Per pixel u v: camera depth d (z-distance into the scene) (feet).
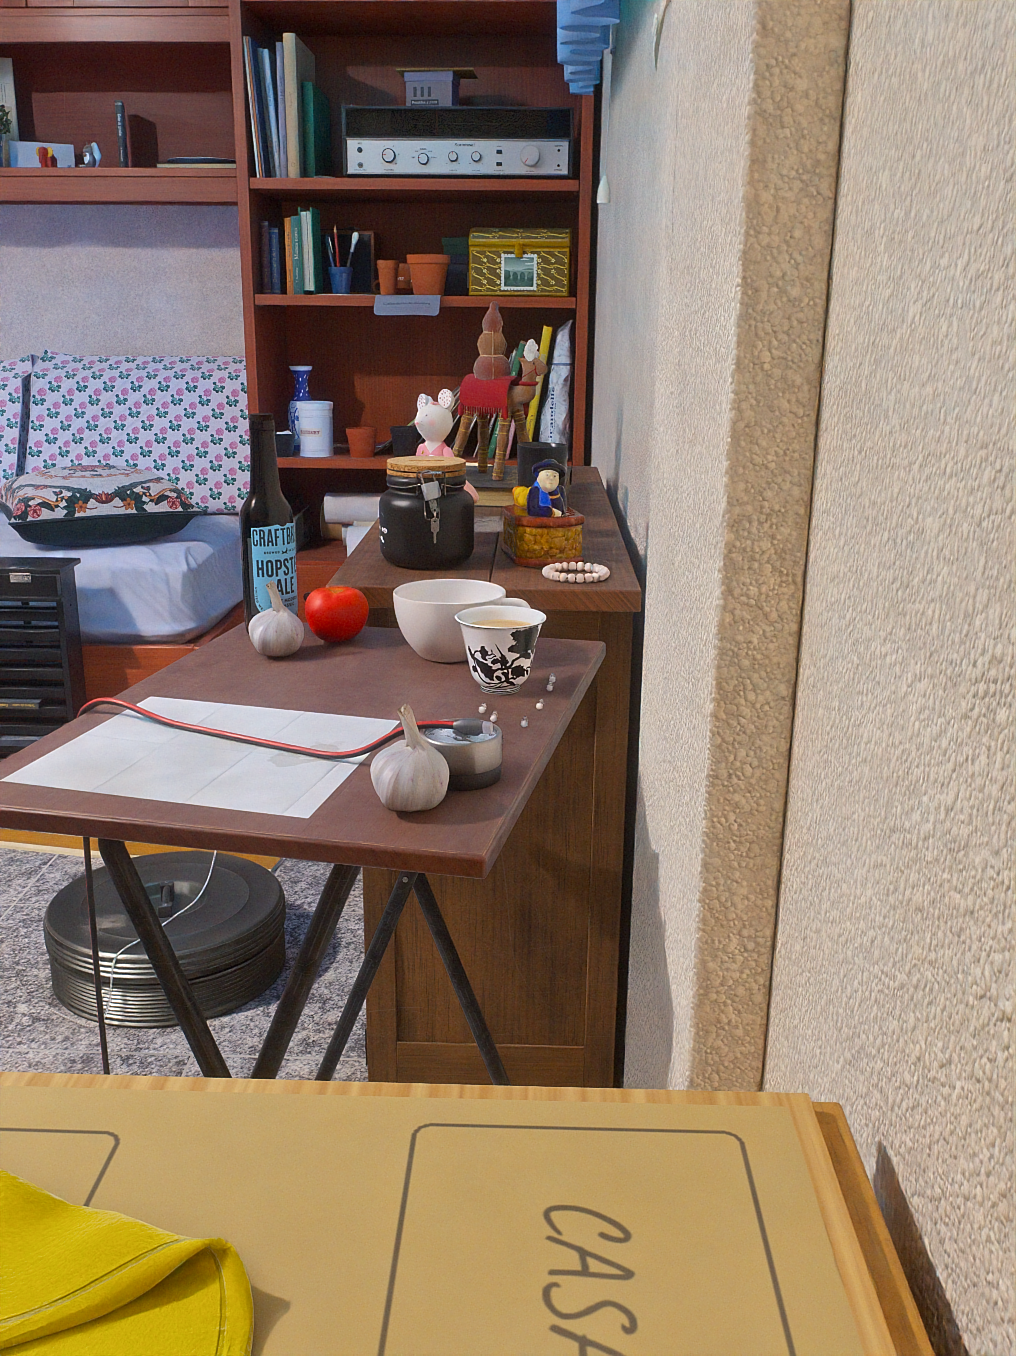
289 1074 5.894
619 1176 1.401
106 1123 1.481
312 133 9.893
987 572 1.242
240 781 2.934
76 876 7.901
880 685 1.619
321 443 10.506
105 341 11.498
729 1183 1.391
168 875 6.998
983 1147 1.222
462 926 5.140
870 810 1.656
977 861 1.255
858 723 1.725
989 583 1.236
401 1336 1.179
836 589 1.865
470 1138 1.462
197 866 7.117
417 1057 5.319
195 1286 1.217
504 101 10.751
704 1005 2.323
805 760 2.056
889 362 1.602
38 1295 1.202
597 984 5.188
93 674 9.239
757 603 2.091
